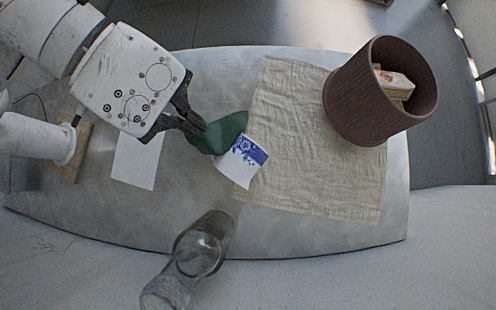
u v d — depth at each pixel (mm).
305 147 385
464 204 524
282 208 371
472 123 1307
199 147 285
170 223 368
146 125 187
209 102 397
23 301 84
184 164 382
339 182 376
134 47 142
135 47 143
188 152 385
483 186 792
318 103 396
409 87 240
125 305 171
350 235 364
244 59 409
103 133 391
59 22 76
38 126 260
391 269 252
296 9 1420
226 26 1392
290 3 1429
